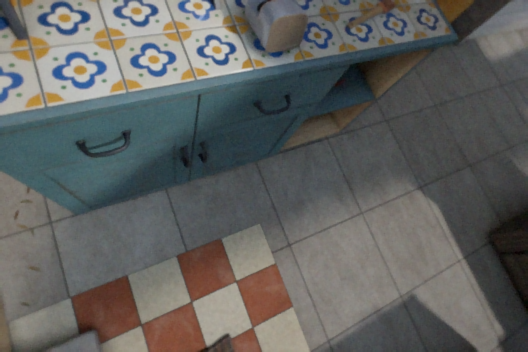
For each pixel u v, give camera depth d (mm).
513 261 1654
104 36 612
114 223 1250
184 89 629
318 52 763
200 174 1263
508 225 1714
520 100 2296
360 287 1462
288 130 1165
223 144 1045
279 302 1334
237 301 1287
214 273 1297
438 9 973
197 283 1265
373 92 1304
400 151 1804
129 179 1000
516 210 1918
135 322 1161
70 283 1143
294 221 1475
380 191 1672
